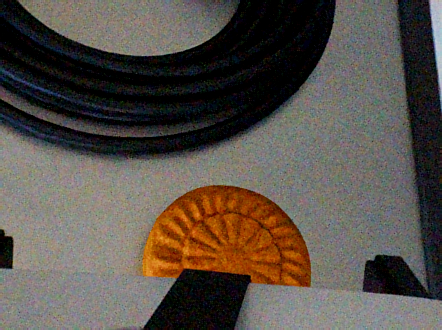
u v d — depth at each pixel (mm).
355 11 312
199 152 277
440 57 306
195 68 277
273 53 283
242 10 295
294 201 277
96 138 265
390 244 278
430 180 287
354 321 125
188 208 254
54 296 125
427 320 129
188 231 251
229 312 116
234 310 117
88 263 255
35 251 253
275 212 260
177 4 297
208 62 279
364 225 279
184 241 250
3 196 258
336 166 285
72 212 260
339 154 287
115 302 124
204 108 273
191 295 123
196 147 275
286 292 134
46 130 263
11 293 126
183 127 279
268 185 277
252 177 277
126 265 257
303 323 122
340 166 286
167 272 245
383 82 302
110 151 267
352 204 281
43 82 263
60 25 284
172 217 252
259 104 283
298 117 290
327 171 284
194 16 296
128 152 268
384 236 279
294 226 261
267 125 286
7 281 131
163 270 245
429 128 295
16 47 267
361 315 128
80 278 134
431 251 277
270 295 132
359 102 297
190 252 248
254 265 251
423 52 307
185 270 138
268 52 288
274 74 284
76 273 136
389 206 284
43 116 270
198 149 277
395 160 291
